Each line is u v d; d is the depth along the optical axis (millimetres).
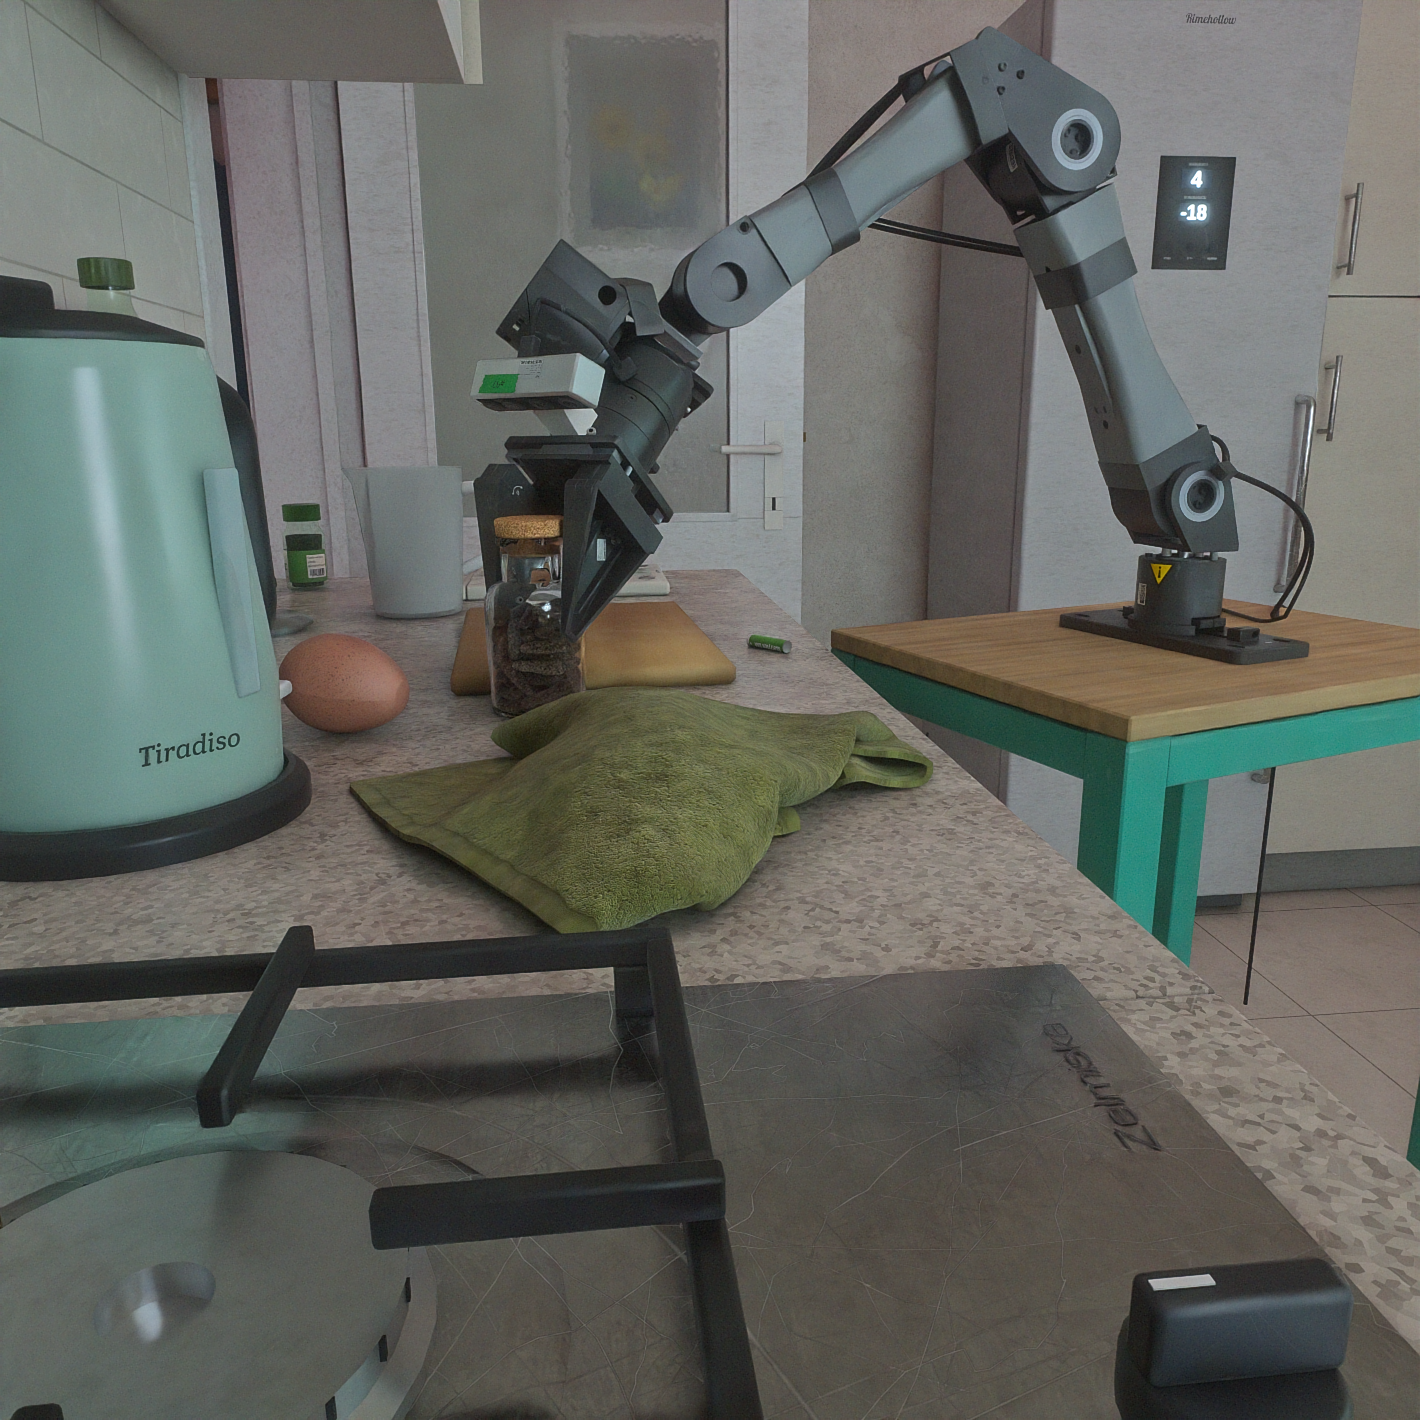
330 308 2205
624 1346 223
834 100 2659
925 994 360
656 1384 215
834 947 402
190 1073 319
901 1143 286
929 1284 239
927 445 2879
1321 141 2164
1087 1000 356
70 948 406
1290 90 2135
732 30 2141
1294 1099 310
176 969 329
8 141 852
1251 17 2096
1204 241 2184
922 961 391
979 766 2584
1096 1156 280
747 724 581
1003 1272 242
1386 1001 2187
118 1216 237
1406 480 2419
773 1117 297
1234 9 2090
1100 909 432
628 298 737
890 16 2629
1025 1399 211
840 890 451
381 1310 212
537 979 380
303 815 543
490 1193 214
